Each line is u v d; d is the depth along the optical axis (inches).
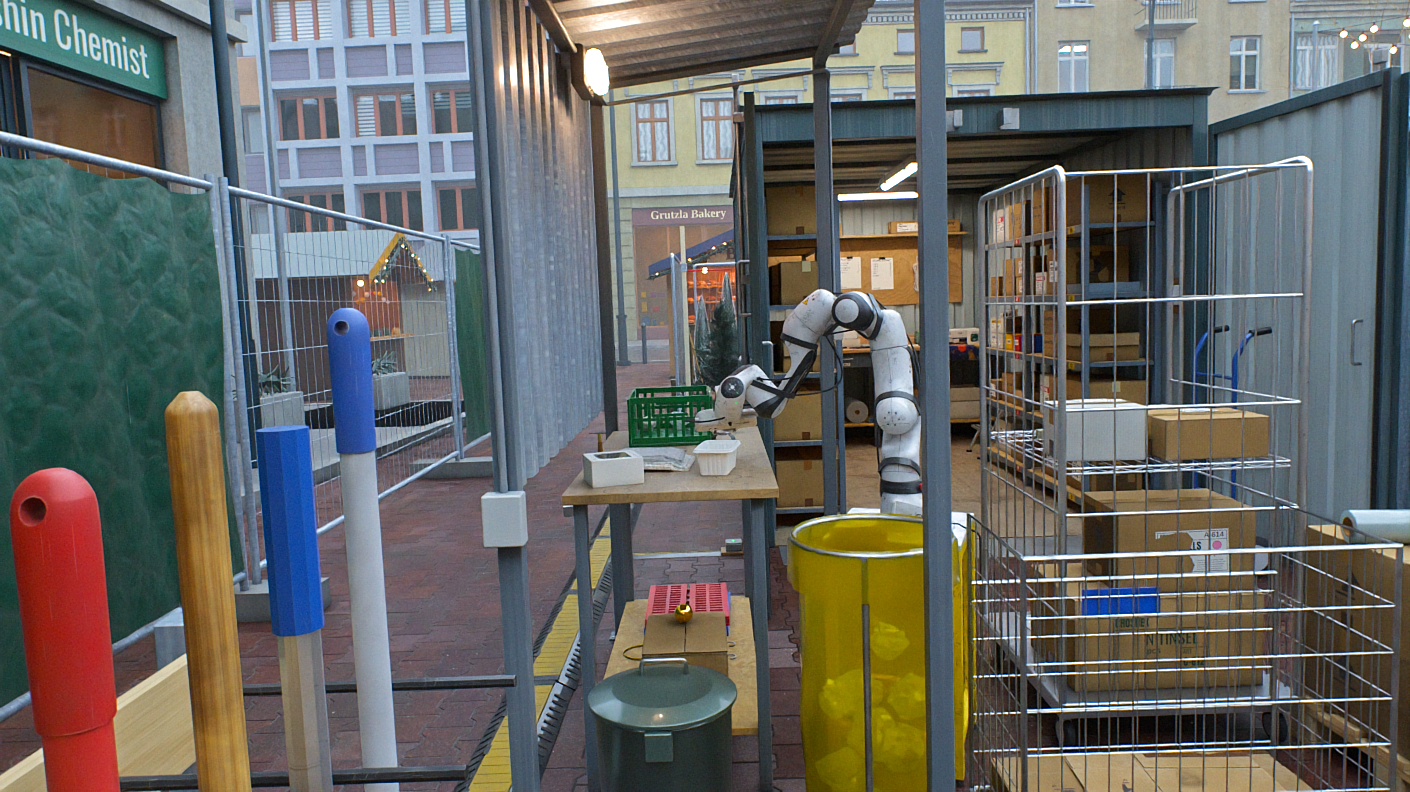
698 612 119.60
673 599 137.75
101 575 14.18
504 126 82.08
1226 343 189.73
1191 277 196.44
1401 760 92.02
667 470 109.80
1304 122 165.05
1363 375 154.40
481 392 329.06
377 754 26.01
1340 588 101.06
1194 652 107.97
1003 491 248.43
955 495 245.72
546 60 104.84
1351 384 156.91
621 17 115.16
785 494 217.32
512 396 73.66
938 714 75.90
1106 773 89.08
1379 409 150.62
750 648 124.50
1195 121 193.36
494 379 72.58
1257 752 92.59
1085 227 208.79
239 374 166.89
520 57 90.88
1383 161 147.48
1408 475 196.19
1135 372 228.69
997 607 158.18
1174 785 86.52
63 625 13.67
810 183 310.27
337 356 24.89
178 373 146.54
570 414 112.52
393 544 217.49
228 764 18.05
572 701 126.77
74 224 124.24
